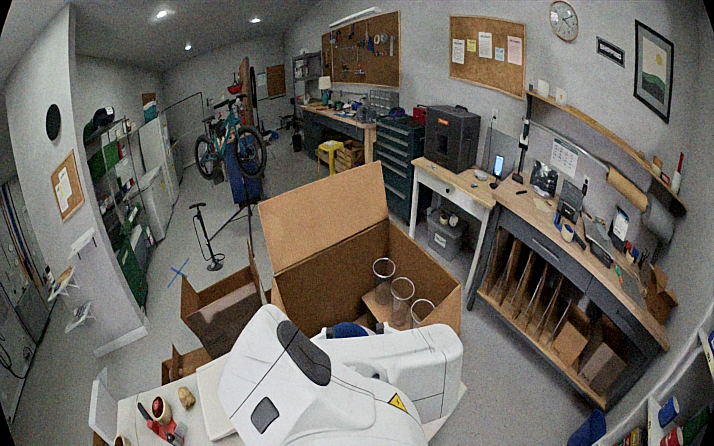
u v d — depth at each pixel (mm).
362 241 694
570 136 1008
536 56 1075
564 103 882
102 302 794
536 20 928
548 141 1226
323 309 701
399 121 2344
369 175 677
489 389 1120
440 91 2134
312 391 74
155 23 1343
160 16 1302
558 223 906
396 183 2515
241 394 80
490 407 1019
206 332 807
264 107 6441
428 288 628
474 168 1920
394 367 142
